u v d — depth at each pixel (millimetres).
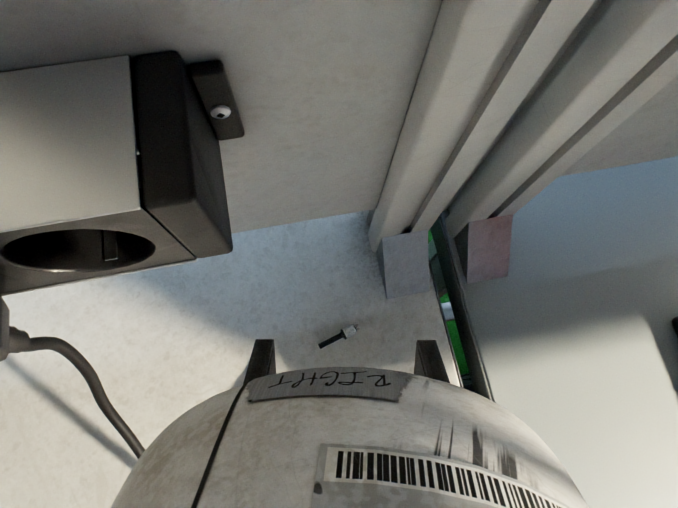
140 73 125
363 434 56
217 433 60
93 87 122
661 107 231
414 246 319
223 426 61
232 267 340
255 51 136
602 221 362
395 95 173
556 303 341
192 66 134
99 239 157
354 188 254
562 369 326
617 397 322
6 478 293
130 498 58
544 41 137
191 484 54
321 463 52
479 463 55
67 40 119
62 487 293
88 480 294
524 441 64
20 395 308
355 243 349
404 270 328
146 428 305
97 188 114
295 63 145
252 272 340
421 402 63
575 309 340
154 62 126
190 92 134
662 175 377
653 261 354
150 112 121
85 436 302
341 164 221
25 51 119
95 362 316
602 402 320
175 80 125
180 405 310
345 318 332
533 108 207
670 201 370
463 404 66
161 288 334
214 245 151
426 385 68
